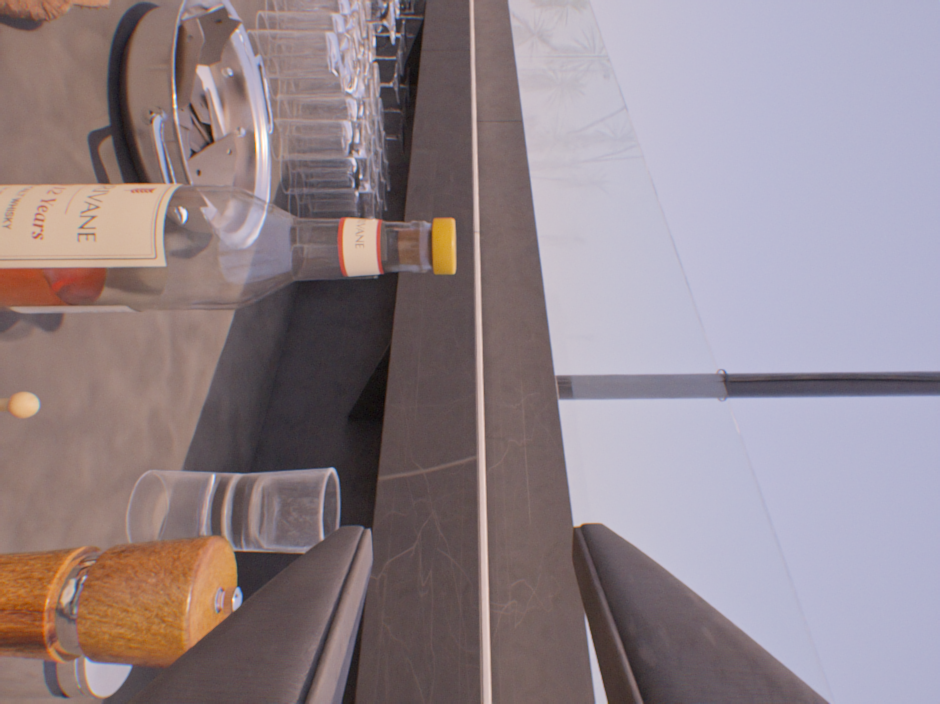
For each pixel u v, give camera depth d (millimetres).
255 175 774
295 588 91
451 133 1029
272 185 1017
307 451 929
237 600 274
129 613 252
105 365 547
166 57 552
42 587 258
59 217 346
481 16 1726
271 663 76
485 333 937
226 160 700
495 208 1143
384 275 1186
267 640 80
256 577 804
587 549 102
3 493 426
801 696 70
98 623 252
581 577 102
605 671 84
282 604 87
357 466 912
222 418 803
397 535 567
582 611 669
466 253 828
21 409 294
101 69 545
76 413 506
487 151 1271
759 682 72
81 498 511
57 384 483
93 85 533
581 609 671
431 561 551
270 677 73
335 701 80
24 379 447
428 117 1063
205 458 751
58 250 345
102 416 542
